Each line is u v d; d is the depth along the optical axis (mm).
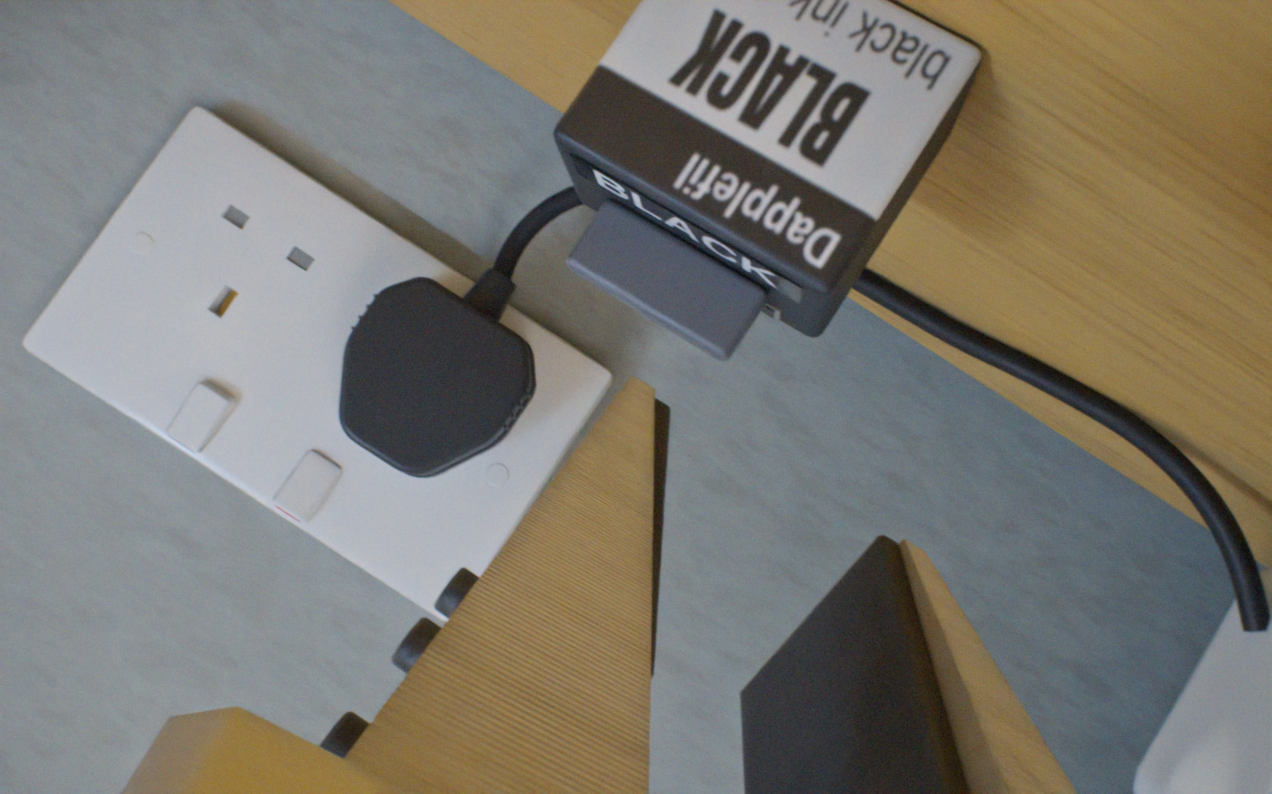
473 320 302
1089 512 338
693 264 173
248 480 317
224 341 321
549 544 58
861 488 335
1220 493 281
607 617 55
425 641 58
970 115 183
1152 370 235
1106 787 330
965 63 162
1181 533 338
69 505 323
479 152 339
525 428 323
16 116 333
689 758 325
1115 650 334
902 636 79
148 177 324
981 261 236
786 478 334
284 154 336
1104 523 338
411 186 337
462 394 300
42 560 321
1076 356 254
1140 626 335
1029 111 172
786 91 163
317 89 338
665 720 326
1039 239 210
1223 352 208
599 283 174
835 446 336
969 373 314
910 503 335
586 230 176
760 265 161
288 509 313
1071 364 260
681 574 330
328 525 317
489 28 287
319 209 326
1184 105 148
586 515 63
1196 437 256
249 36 338
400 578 317
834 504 334
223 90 337
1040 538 336
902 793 69
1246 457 249
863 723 77
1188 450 266
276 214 325
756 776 87
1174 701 334
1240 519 290
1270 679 237
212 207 324
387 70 340
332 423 320
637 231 175
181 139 325
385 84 339
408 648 58
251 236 324
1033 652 333
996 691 75
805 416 336
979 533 335
